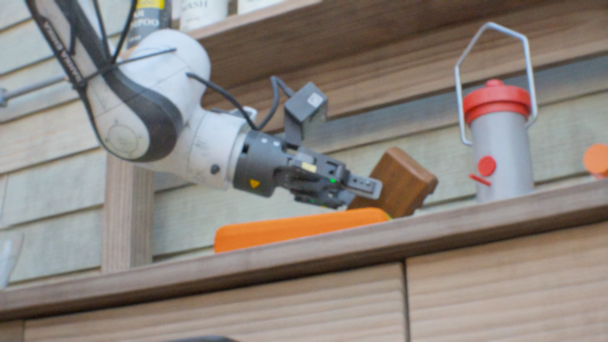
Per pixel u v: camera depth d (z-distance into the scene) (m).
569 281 0.729
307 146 1.543
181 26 1.539
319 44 1.459
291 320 0.831
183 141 1.151
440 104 1.456
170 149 1.067
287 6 1.369
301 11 1.368
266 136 1.170
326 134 1.535
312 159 1.121
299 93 1.182
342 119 1.532
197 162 1.151
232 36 1.428
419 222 0.773
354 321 0.803
